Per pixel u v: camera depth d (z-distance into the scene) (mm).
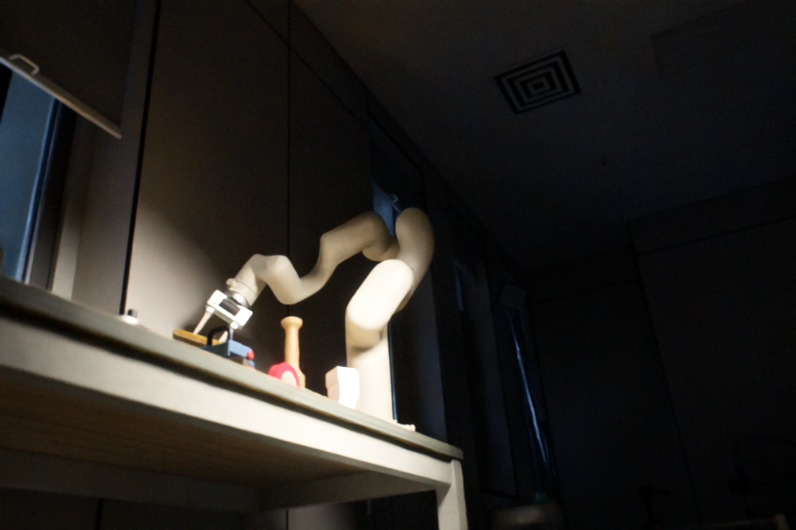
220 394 907
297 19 2861
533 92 3479
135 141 1822
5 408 973
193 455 1349
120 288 1628
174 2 2094
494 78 3388
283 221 2343
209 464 1442
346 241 1717
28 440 1151
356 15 2970
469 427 3465
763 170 4338
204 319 1655
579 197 4491
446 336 3502
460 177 4182
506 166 4106
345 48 3143
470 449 3398
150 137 1834
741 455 3976
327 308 2464
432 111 3593
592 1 2986
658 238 4674
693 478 4044
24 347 667
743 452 3977
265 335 2077
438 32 3091
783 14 3085
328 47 3081
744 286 4310
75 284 1712
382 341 1575
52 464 1261
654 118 3773
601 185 4373
